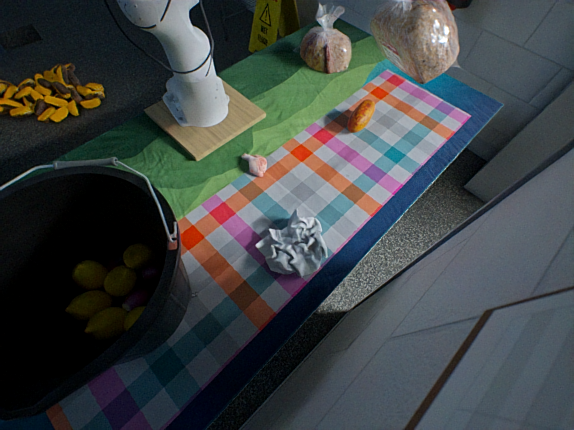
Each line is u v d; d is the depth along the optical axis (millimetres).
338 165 810
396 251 1472
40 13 2451
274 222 711
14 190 425
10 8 2474
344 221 721
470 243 361
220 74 992
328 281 645
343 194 761
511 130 1591
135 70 2118
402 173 803
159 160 798
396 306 437
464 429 100
